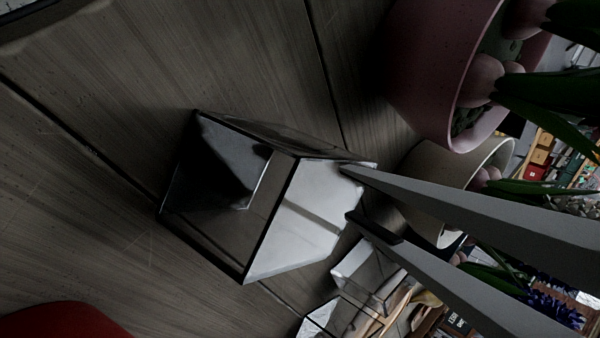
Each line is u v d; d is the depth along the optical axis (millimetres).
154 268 245
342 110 311
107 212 198
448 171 405
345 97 305
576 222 80
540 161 5063
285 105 257
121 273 227
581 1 248
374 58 297
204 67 197
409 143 454
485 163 471
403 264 130
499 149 494
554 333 92
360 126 347
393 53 272
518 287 556
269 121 253
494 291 108
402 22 265
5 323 183
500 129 567
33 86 146
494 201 97
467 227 96
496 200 97
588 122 294
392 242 136
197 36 185
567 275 74
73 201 182
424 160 435
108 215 200
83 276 208
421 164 434
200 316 313
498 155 504
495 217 87
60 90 153
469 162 399
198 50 189
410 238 625
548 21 264
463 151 318
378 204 482
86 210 189
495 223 87
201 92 203
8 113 145
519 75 260
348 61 284
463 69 227
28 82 144
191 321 307
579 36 251
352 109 322
